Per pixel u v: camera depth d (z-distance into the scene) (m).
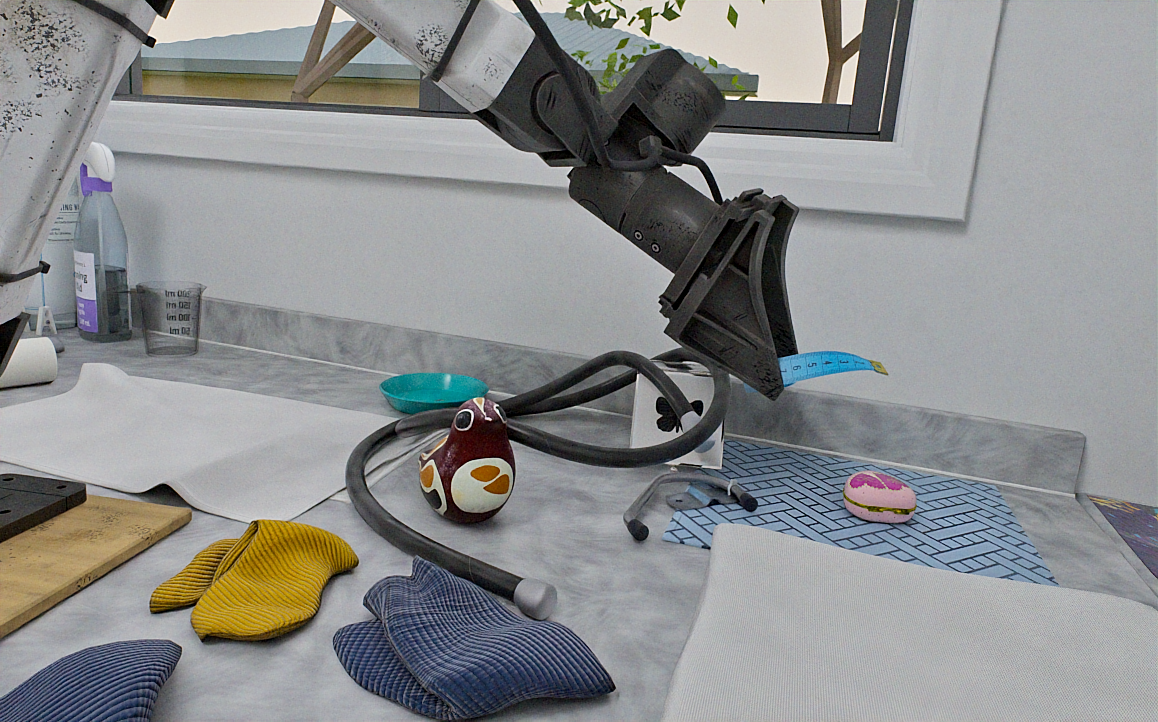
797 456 0.720
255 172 0.950
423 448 0.663
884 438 0.727
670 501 0.582
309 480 0.567
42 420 0.644
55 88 0.365
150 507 0.485
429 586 0.397
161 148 0.971
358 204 0.907
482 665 0.327
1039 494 0.679
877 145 0.706
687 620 0.424
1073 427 0.691
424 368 0.887
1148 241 0.649
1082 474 0.695
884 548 0.533
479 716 0.333
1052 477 0.684
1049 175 0.665
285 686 0.342
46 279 0.964
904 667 0.333
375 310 0.923
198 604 0.388
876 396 0.744
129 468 0.564
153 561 0.439
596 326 0.830
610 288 0.818
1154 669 0.329
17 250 0.375
